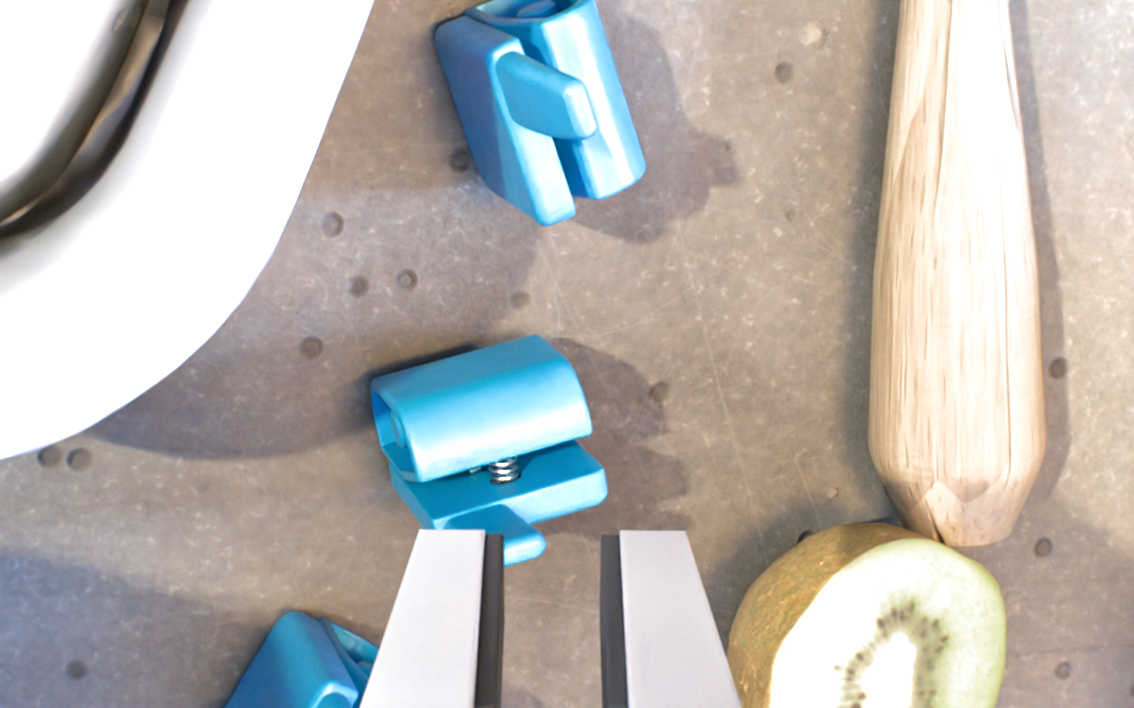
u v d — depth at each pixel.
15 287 0.322
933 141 0.407
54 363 0.316
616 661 0.210
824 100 0.424
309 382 0.408
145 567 0.408
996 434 0.415
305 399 0.408
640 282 0.422
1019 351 0.415
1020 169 0.412
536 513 0.385
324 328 0.406
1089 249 0.449
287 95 0.316
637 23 0.409
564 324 0.420
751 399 0.435
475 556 0.226
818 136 0.425
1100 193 0.446
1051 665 0.471
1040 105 0.438
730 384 0.433
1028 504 0.460
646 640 0.210
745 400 0.435
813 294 0.433
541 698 0.438
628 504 0.433
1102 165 0.445
